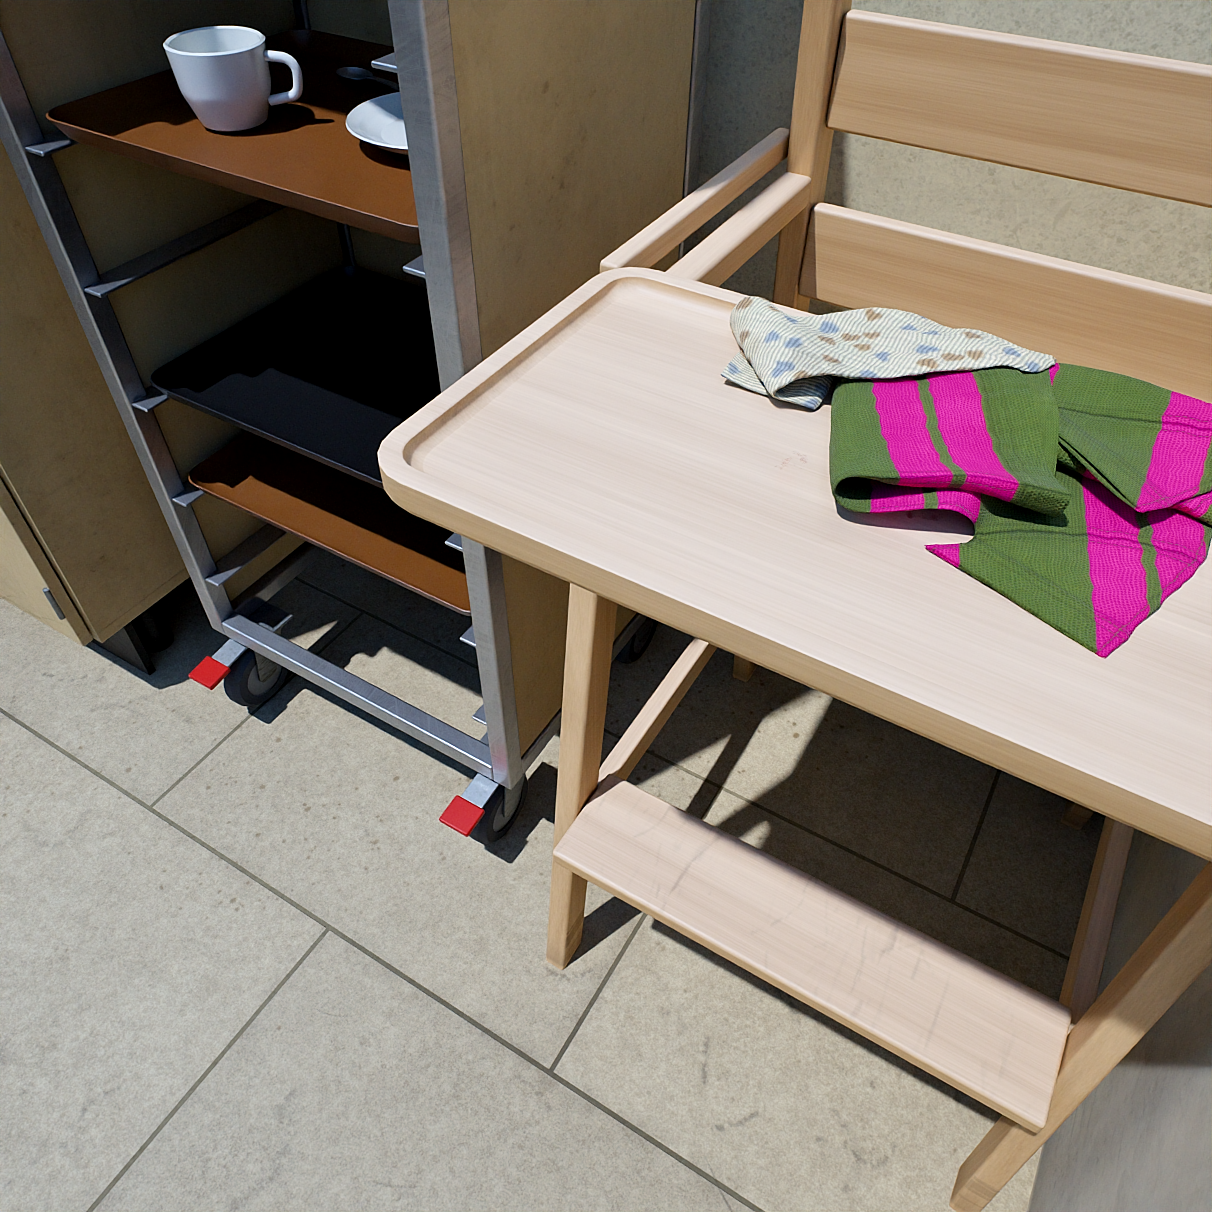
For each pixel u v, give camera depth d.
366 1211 0.868
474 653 1.350
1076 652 0.376
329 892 1.089
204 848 1.127
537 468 0.457
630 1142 0.910
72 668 1.322
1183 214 0.745
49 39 0.768
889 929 0.776
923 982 0.745
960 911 1.081
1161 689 0.363
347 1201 0.873
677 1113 0.929
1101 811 0.334
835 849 1.135
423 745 1.236
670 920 0.783
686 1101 0.936
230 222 0.963
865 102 0.702
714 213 0.682
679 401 0.499
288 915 1.069
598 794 0.864
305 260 1.093
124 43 0.822
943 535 0.426
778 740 1.248
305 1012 0.993
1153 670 0.370
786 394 0.493
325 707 1.279
